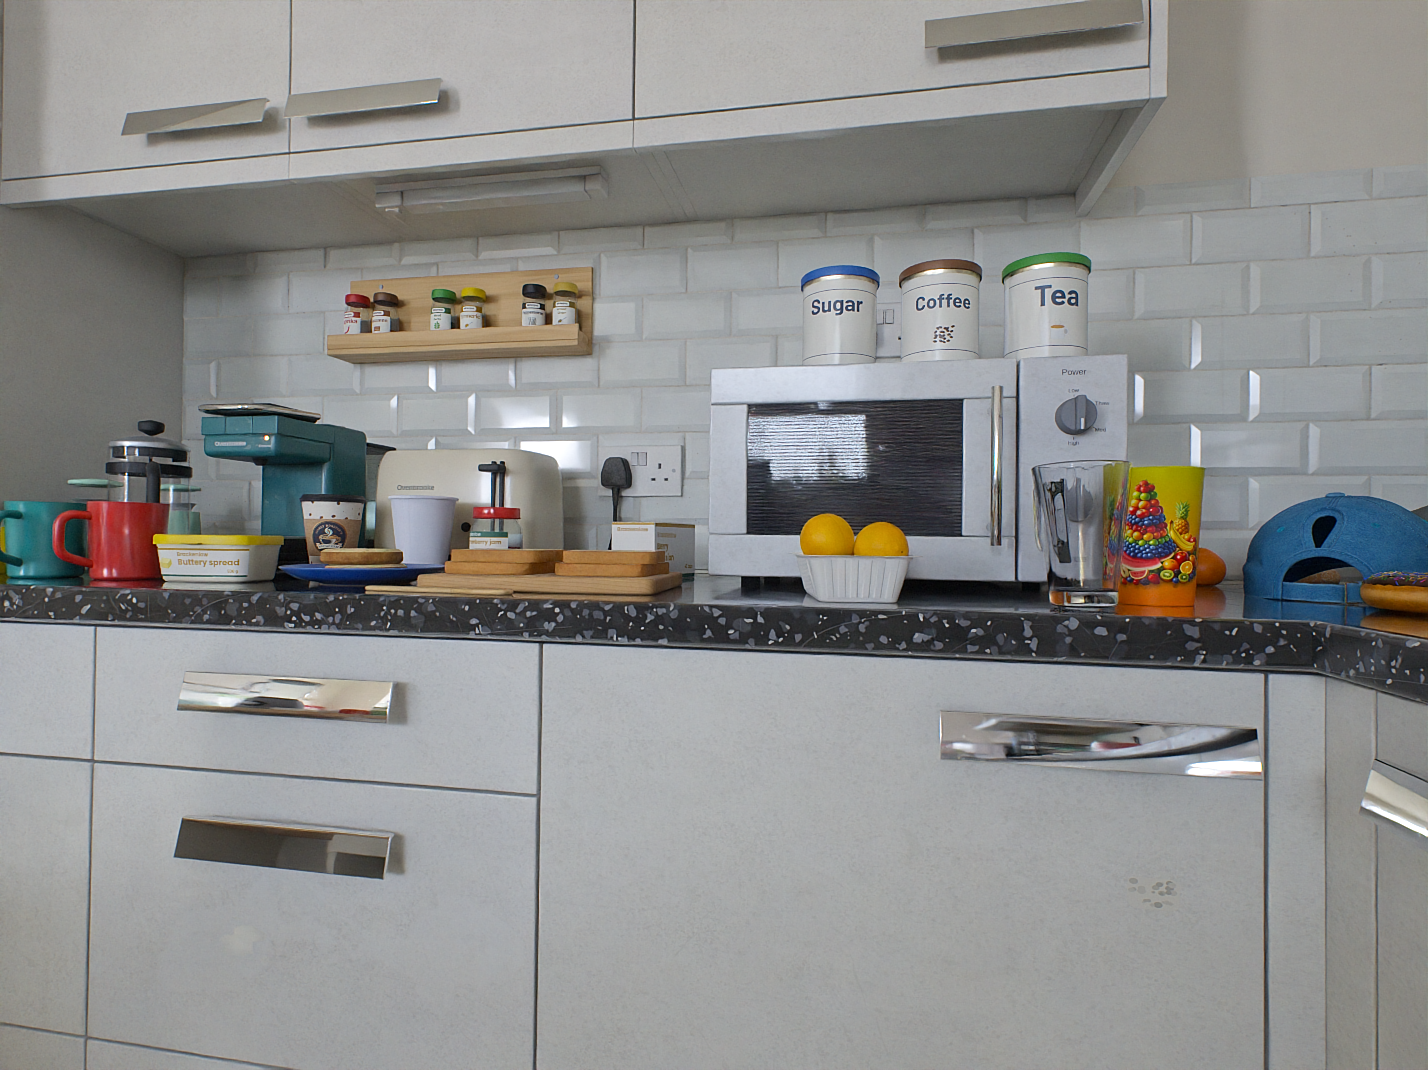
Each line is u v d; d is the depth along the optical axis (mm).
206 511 1453
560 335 1246
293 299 1421
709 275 1267
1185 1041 598
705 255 1268
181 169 1100
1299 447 1095
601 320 1303
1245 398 1111
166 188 1105
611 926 690
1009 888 624
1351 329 1084
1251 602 749
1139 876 606
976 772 631
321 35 1058
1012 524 820
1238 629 576
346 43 1050
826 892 653
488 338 1271
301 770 754
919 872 638
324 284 1409
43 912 813
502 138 1003
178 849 746
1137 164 1148
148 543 915
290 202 1223
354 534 1064
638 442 1287
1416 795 451
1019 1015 622
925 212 1203
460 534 1105
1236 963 592
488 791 723
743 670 670
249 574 878
